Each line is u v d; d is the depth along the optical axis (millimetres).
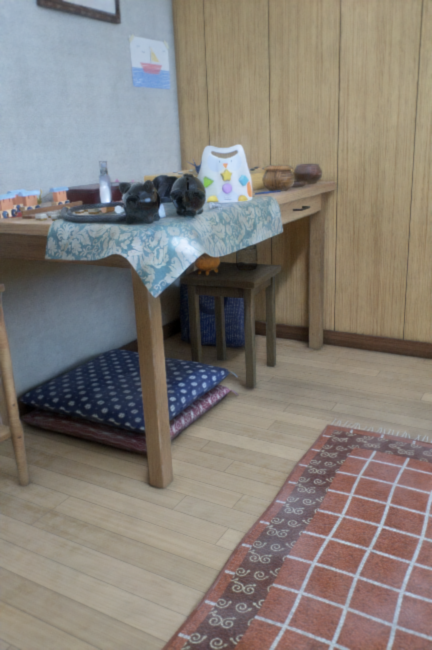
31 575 1385
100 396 1973
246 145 2731
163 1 2659
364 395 2252
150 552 1445
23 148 2072
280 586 1311
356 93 2428
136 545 1472
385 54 2332
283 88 2571
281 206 2181
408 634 1173
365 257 2605
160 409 1635
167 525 1543
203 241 1539
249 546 1444
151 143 2703
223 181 1886
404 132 2380
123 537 1504
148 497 1667
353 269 2648
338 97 2468
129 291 2689
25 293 2157
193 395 2035
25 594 1327
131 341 2746
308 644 1159
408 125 2365
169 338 2985
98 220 1529
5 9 1942
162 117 2753
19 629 1232
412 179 2418
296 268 2784
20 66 2021
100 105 2384
